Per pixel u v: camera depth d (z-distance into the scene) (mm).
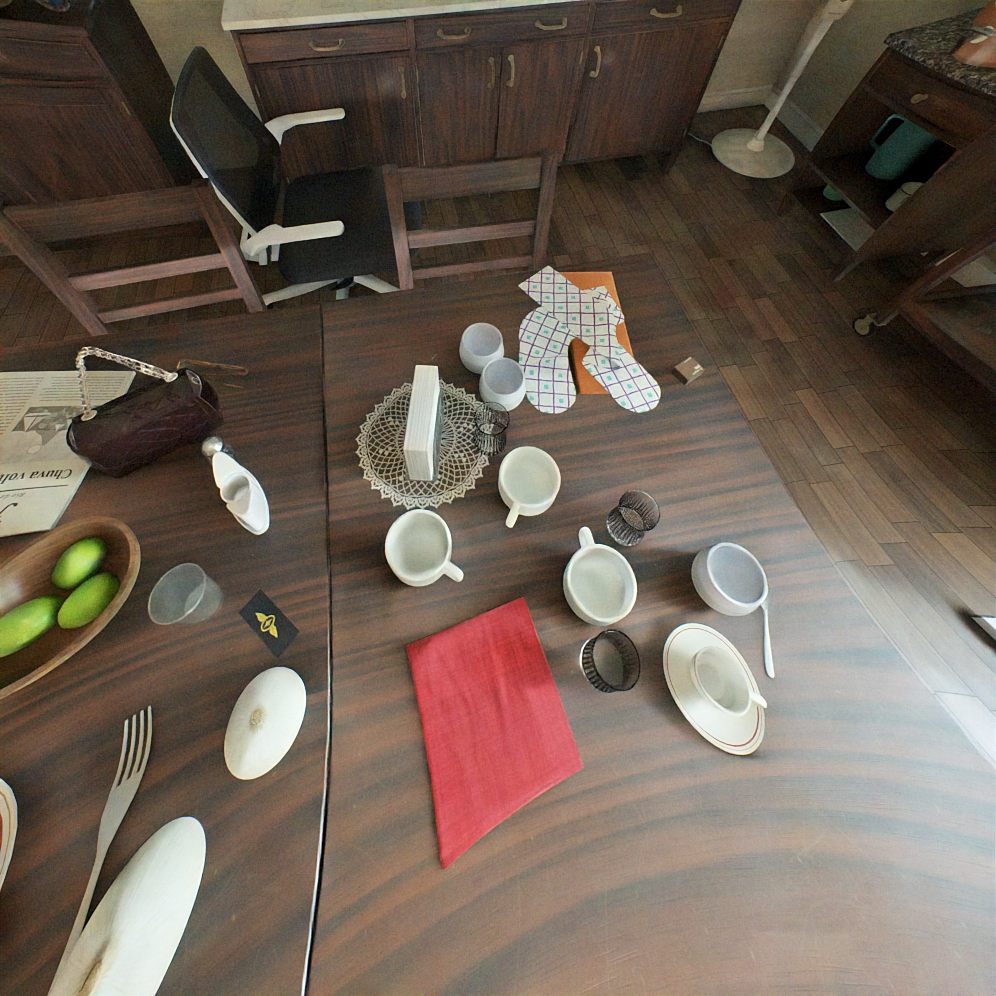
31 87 1725
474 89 1992
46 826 689
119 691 733
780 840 672
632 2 1858
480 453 915
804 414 1792
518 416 959
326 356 1036
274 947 633
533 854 649
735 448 925
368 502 866
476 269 1384
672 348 1050
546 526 844
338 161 2120
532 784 669
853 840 681
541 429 944
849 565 1522
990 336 1751
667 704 715
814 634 768
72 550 775
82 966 591
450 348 1048
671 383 1002
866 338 1982
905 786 707
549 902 638
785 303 2080
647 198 2455
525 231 1318
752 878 658
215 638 756
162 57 2147
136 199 1091
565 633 757
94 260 2205
